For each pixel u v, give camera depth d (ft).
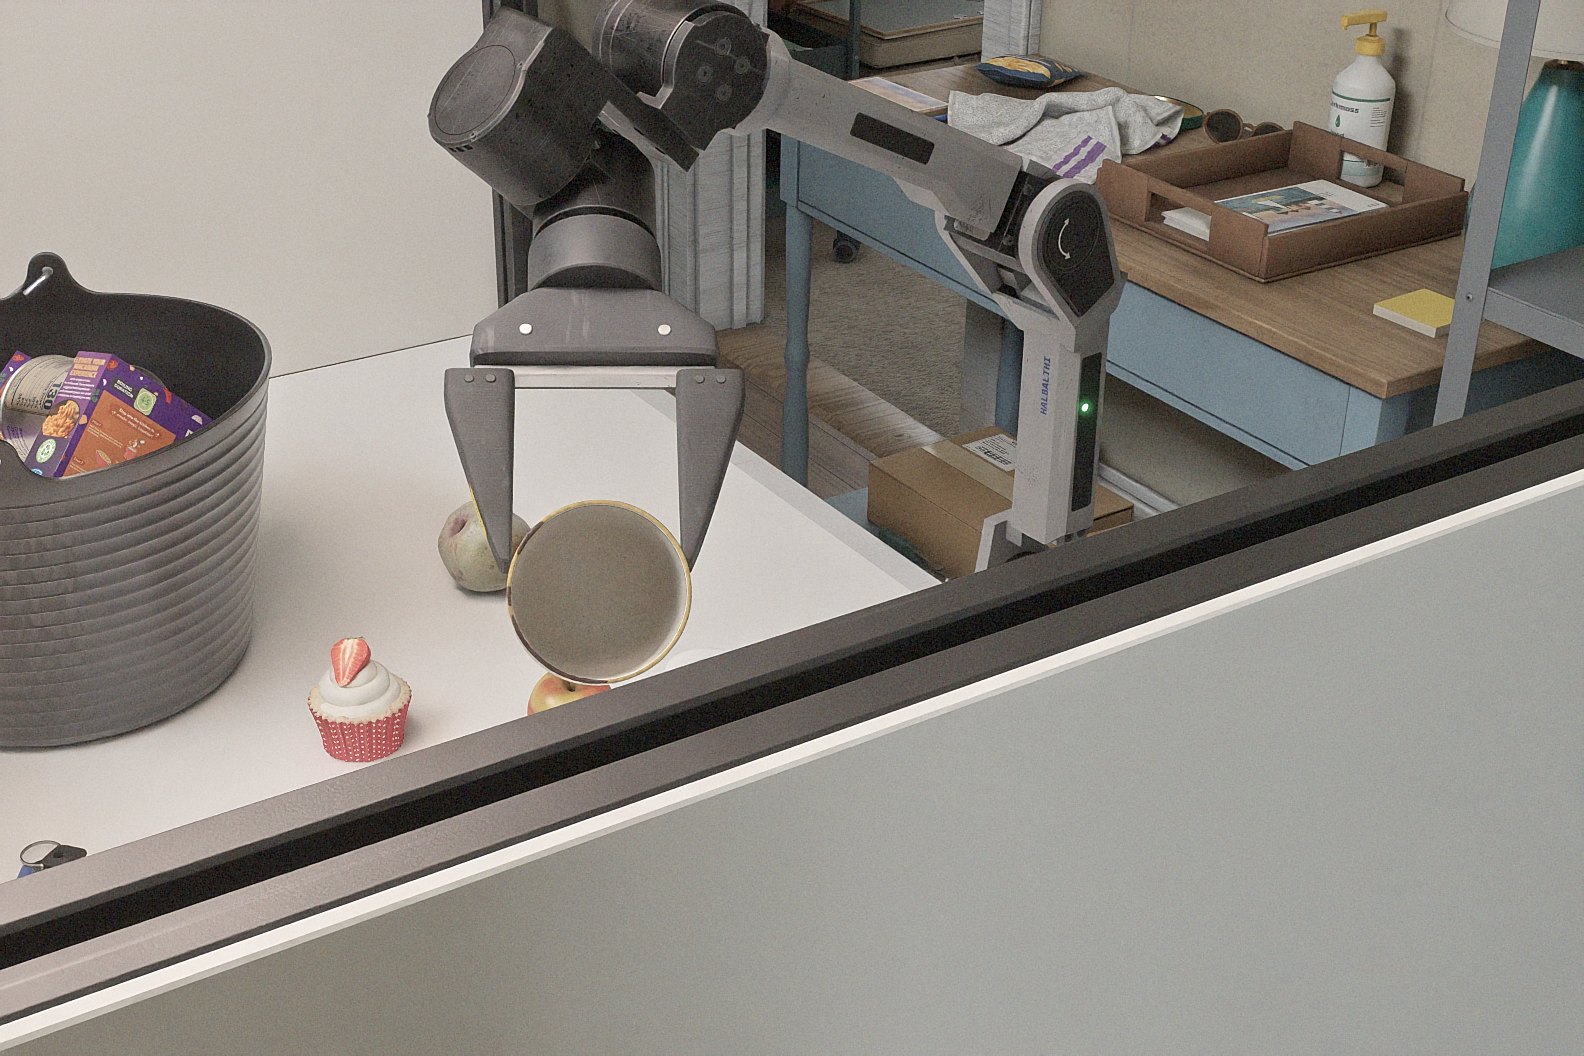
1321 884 1.799
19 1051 1.132
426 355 6.645
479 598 5.253
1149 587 1.596
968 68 9.319
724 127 3.239
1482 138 7.636
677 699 1.444
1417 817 1.842
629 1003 1.382
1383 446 1.828
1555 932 2.078
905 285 14.173
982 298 7.983
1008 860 1.544
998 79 8.996
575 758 1.403
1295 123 7.935
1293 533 1.679
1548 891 2.035
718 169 12.836
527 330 3.046
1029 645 1.516
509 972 1.310
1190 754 1.617
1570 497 1.769
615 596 3.017
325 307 6.475
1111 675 1.523
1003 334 10.089
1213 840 1.681
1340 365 6.383
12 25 5.622
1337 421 6.520
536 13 6.321
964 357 10.705
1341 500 1.761
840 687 1.461
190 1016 1.187
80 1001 1.158
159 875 1.262
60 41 5.708
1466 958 1.998
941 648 1.560
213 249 6.195
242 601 4.819
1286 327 6.607
